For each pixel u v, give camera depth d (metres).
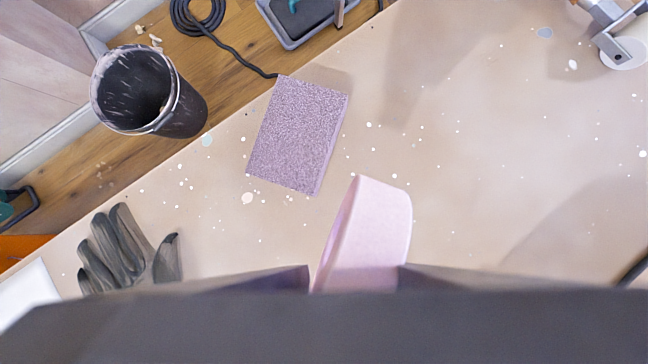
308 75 0.267
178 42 1.103
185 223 0.269
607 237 0.230
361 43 0.263
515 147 0.242
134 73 0.931
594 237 0.231
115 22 1.086
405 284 0.076
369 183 0.109
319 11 1.021
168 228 0.271
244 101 1.057
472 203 0.243
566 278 0.231
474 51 0.252
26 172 1.121
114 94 0.904
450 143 0.248
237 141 0.270
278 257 0.258
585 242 0.232
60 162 1.121
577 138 0.238
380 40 0.262
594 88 0.239
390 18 0.262
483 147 0.245
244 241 0.262
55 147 1.094
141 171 1.082
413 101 0.254
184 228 0.269
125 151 1.095
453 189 0.245
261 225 0.261
